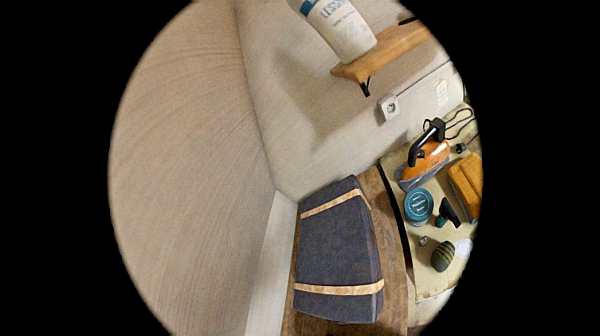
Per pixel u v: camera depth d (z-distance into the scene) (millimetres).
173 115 114
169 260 98
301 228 481
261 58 270
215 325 135
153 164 90
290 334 292
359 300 172
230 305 225
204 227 201
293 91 347
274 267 519
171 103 103
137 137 56
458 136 137
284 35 214
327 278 272
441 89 147
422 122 283
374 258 229
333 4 63
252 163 435
